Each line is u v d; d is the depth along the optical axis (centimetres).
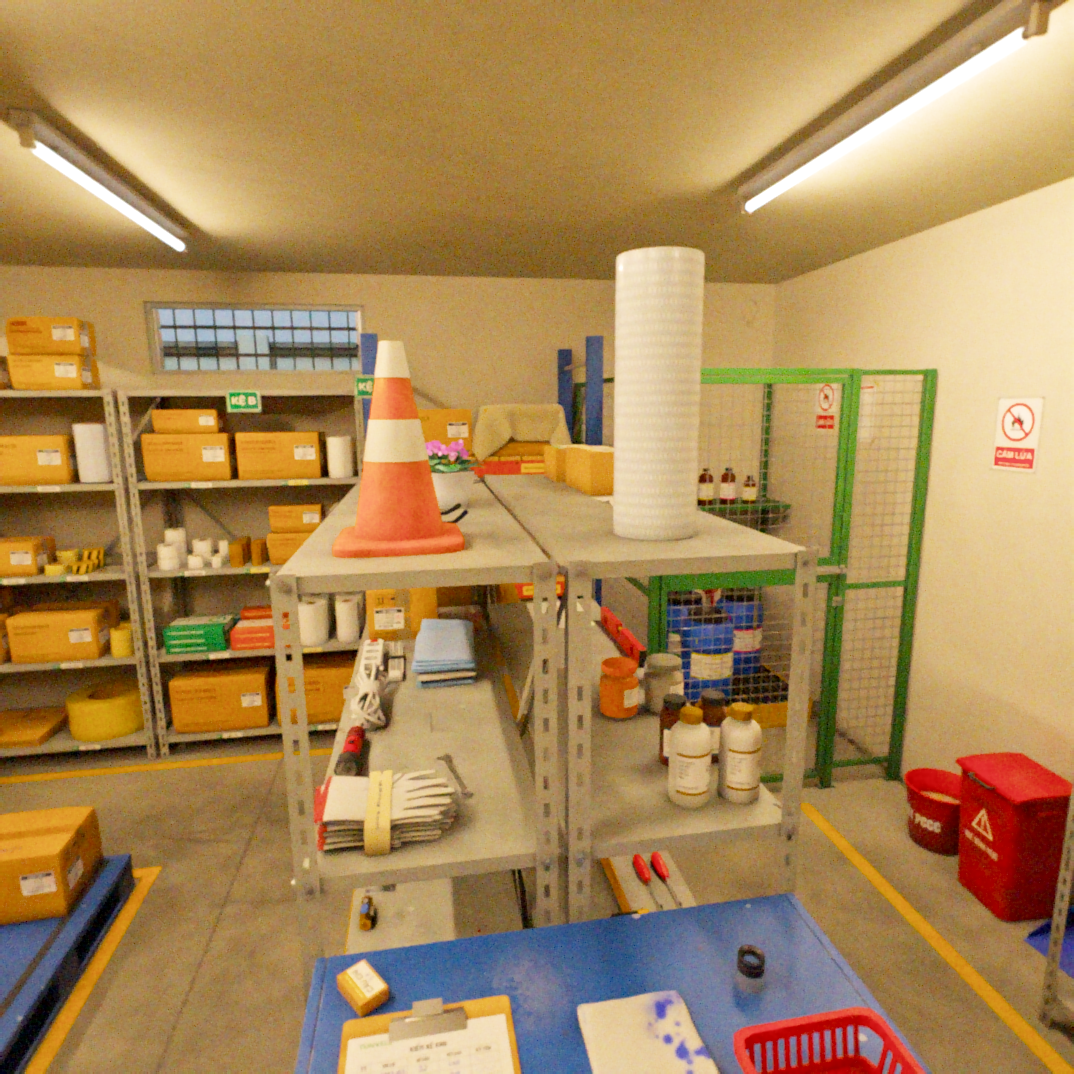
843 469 301.5
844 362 370.3
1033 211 253.9
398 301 399.9
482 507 166.2
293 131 193.2
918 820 283.8
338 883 107.8
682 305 115.0
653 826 119.5
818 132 196.0
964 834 259.0
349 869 109.0
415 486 115.1
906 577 319.2
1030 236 255.5
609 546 117.2
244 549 364.2
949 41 147.4
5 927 226.2
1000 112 184.9
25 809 319.0
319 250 335.1
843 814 309.2
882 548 345.6
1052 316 248.0
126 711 365.0
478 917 165.2
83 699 366.8
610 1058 87.3
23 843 232.3
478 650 208.3
